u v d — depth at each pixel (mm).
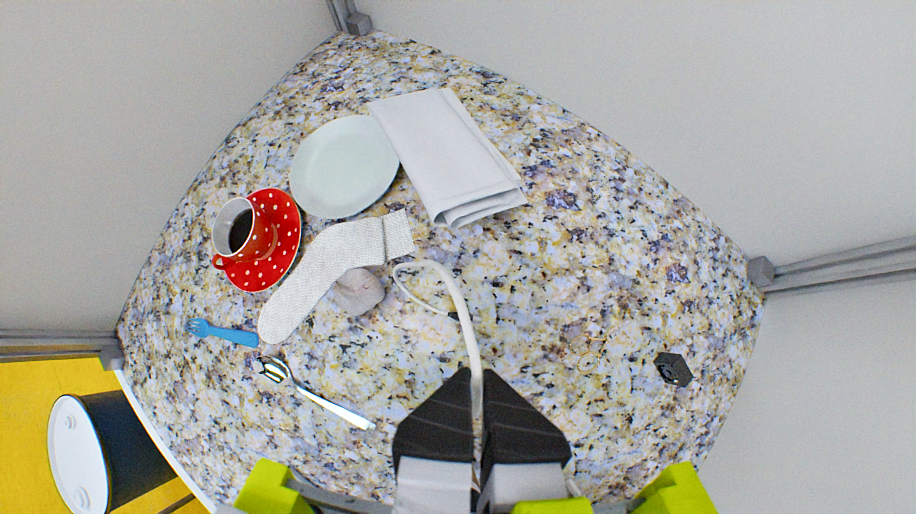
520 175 388
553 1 258
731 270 353
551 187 384
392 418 318
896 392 99
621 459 296
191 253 368
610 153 399
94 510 290
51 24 100
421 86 429
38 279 182
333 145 397
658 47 228
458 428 88
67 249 215
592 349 334
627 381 322
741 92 195
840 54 97
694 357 325
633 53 256
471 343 126
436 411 97
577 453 302
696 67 214
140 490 404
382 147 393
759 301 339
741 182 278
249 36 331
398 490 68
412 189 385
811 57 117
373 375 330
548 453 76
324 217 354
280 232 364
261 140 414
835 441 133
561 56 330
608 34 256
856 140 124
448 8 352
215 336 338
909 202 105
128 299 348
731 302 341
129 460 395
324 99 429
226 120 399
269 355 334
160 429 294
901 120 83
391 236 366
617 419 311
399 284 316
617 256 361
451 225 302
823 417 158
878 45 71
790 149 190
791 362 238
